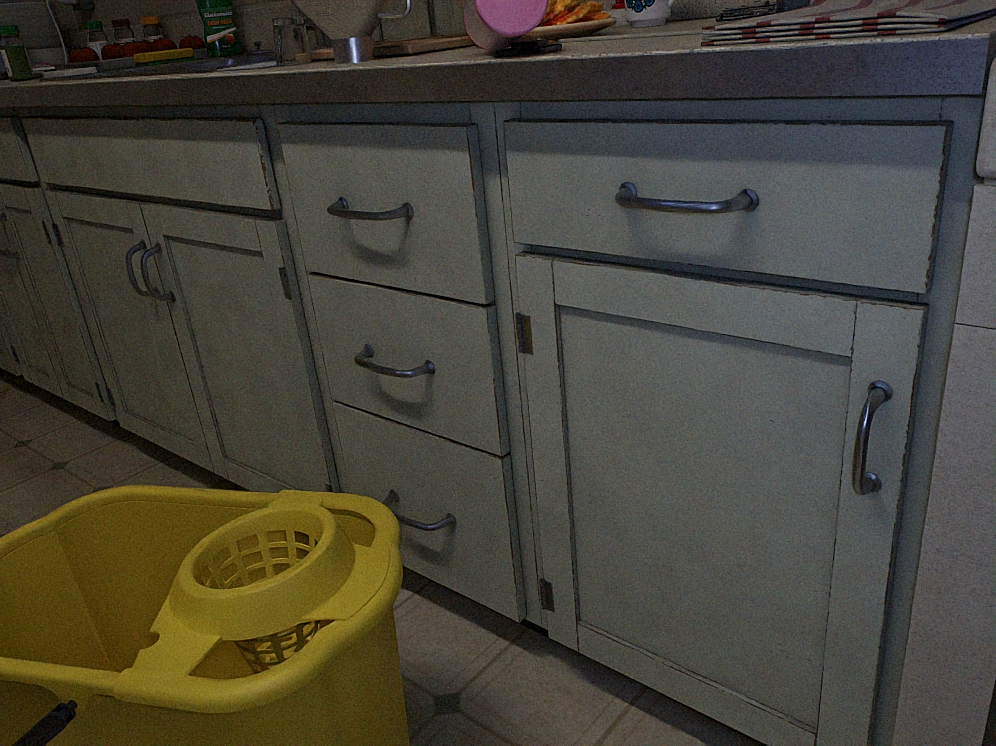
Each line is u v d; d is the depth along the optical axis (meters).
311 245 1.218
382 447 1.300
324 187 1.146
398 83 0.930
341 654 0.812
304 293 1.313
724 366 0.846
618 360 0.933
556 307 0.957
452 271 1.043
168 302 1.593
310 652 0.757
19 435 2.285
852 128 0.672
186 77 1.201
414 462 1.259
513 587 1.216
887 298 0.722
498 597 1.250
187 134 1.323
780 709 0.975
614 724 1.184
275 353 1.420
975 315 0.586
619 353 0.929
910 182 0.659
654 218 0.824
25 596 1.010
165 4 2.236
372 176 1.073
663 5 1.196
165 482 1.961
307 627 0.944
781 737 0.981
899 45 0.595
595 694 1.238
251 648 0.853
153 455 2.096
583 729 1.181
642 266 0.874
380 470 1.330
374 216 1.038
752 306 0.791
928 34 0.594
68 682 0.766
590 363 0.962
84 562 1.073
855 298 0.730
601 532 1.060
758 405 0.837
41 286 2.027
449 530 1.267
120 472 2.029
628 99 0.815
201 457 1.772
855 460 0.732
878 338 0.724
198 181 1.356
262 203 1.260
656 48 0.743
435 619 1.426
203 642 0.780
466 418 1.137
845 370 0.763
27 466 2.107
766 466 0.859
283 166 1.222
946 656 0.703
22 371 2.362
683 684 1.057
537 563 1.188
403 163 1.027
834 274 0.727
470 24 0.880
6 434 2.299
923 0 0.809
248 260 1.362
